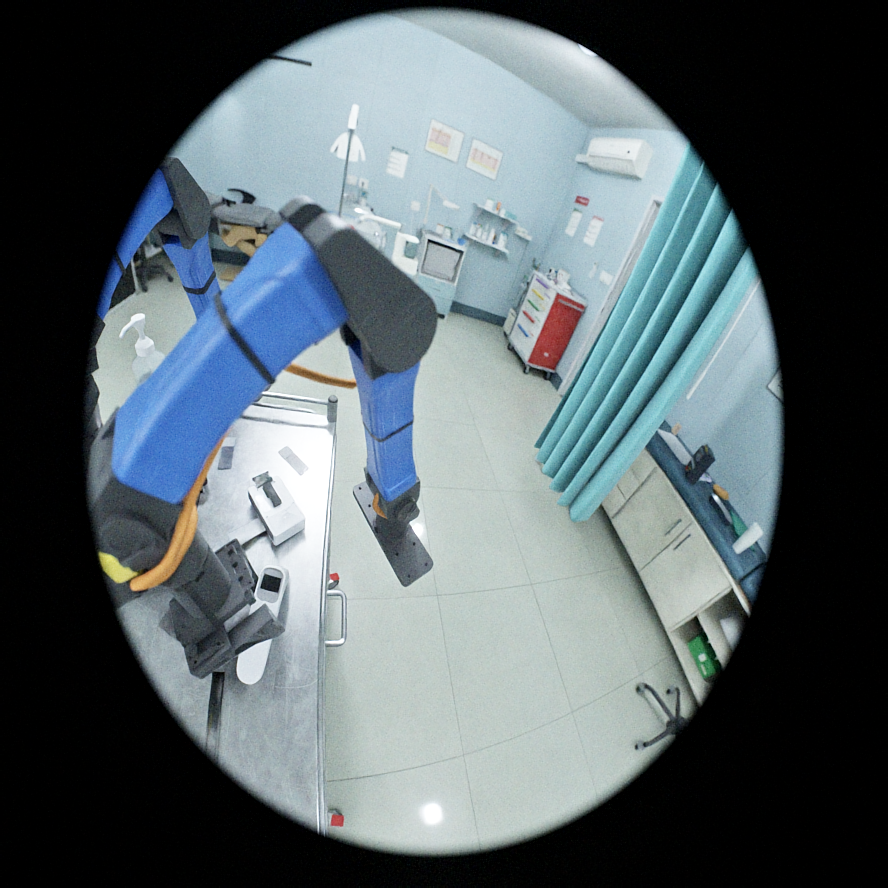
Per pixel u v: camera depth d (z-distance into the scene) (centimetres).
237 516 43.9
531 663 123.0
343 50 214.4
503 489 199.0
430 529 158.9
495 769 89.3
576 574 167.1
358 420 199.4
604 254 279.4
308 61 213.4
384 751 85.5
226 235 249.6
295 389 199.6
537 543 175.2
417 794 78.3
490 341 385.7
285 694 30.6
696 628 146.2
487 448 224.4
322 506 51.1
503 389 301.2
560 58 182.4
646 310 114.3
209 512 42.3
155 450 14.7
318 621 38.2
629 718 111.6
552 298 294.8
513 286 410.8
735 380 155.8
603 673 126.5
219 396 16.6
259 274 15.3
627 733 106.3
